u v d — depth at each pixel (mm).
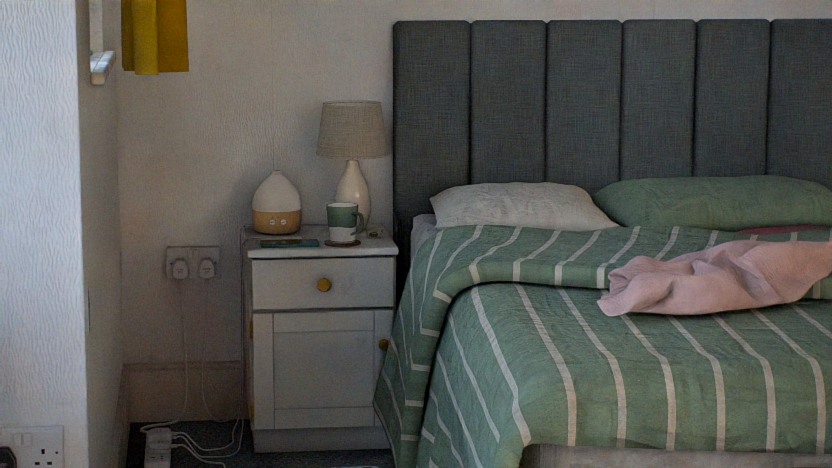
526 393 3209
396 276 5107
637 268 3731
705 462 3296
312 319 4794
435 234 4417
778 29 5160
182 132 5081
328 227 4828
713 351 3383
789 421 3251
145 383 5167
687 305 3616
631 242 4282
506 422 3205
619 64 5125
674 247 4218
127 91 5044
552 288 3946
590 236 4347
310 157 5135
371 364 4838
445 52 5058
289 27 5069
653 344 3433
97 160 3988
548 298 3831
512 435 3158
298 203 4979
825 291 3805
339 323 4804
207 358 5194
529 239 4312
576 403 3196
